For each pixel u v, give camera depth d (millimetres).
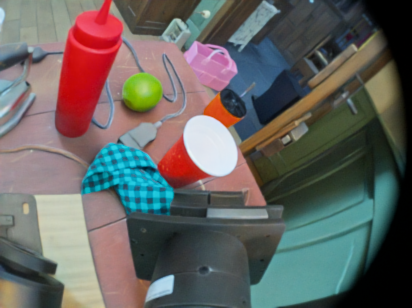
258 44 2983
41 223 214
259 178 1614
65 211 235
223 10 1537
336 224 306
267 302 226
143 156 308
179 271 99
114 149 303
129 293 231
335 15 2509
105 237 259
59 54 362
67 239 220
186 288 86
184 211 142
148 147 356
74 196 250
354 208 300
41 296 80
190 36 1911
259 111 1988
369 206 254
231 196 153
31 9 1390
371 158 470
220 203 147
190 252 110
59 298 93
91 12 182
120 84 393
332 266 202
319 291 171
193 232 126
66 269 200
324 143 1170
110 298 217
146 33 1817
